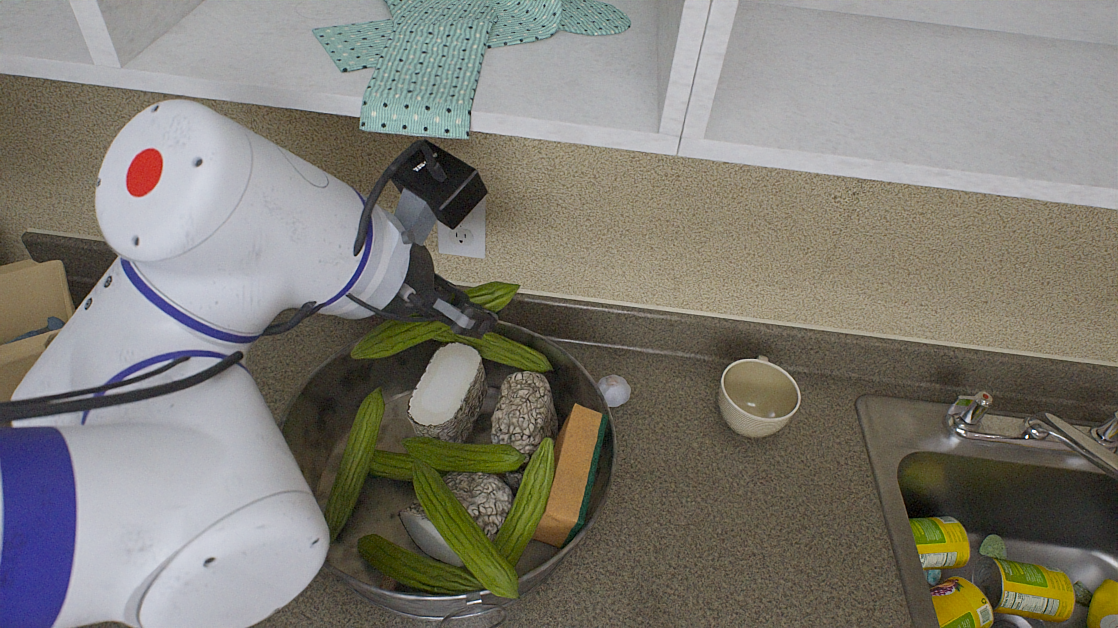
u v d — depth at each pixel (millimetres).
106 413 396
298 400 854
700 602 832
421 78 554
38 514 302
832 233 956
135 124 408
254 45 580
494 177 943
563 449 808
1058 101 631
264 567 370
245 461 378
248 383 441
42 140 970
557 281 1063
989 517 1098
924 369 1092
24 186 1030
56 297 991
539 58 606
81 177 1009
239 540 347
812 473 976
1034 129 588
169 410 390
